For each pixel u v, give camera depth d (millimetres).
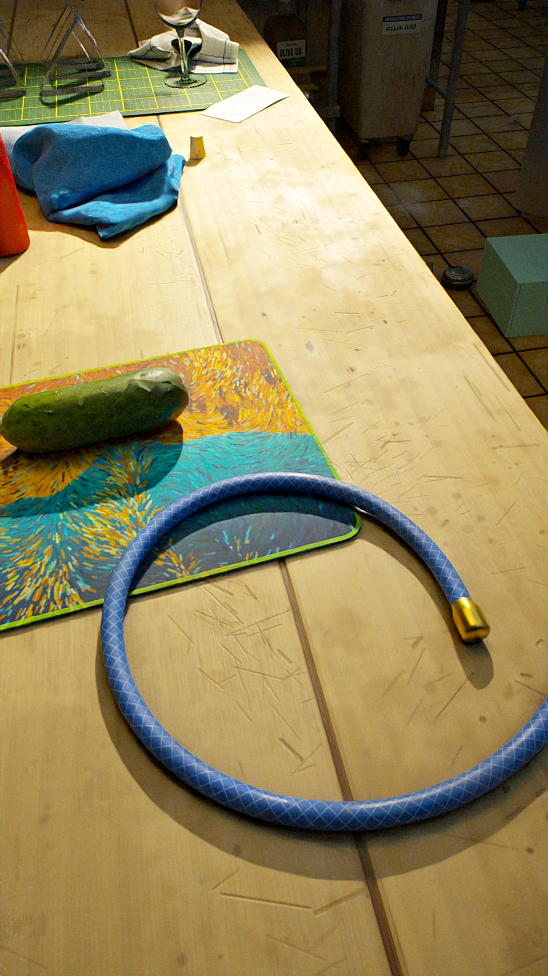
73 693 420
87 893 346
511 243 2200
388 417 588
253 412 590
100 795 378
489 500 522
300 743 397
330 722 406
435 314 694
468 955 326
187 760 377
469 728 401
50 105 1110
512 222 2680
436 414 590
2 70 1236
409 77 2843
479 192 2864
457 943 329
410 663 430
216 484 514
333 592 467
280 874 351
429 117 3449
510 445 563
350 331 675
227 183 910
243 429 576
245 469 544
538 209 2616
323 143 997
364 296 718
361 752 393
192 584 473
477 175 2977
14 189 755
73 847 361
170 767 378
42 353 658
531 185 2588
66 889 347
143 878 350
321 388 616
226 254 782
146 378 545
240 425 579
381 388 615
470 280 2335
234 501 521
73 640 445
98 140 838
